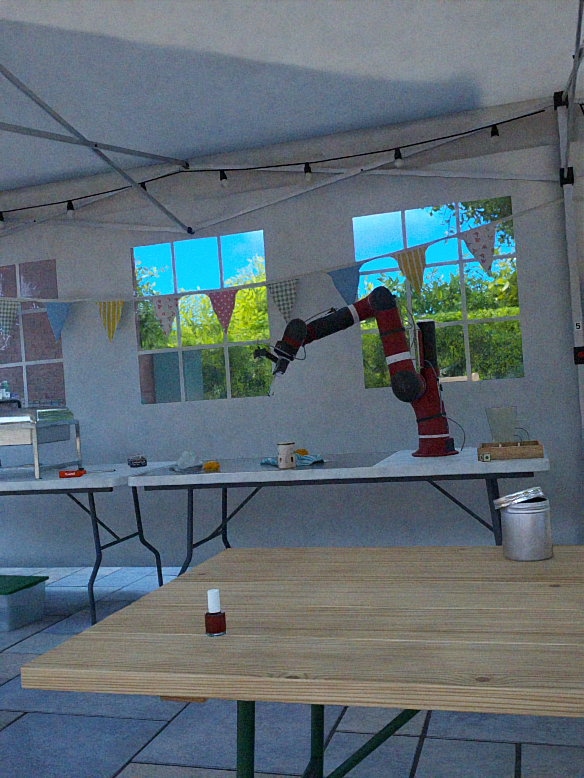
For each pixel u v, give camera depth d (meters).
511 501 1.316
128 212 4.454
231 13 3.247
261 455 4.251
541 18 3.210
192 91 3.712
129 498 4.487
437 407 3.398
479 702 0.784
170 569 4.906
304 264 4.141
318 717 1.386
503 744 2.232
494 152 3.845
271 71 3.559
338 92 3.697
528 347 3.817
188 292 4.272
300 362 4.161
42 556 4.652
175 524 4.387
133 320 4.453
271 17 3.255
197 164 4.277
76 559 4.588
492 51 3.403
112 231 4.495
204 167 4.265
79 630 3.692
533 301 3.809
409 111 3.866
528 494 1.312
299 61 3.491
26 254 4.656
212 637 1.010
